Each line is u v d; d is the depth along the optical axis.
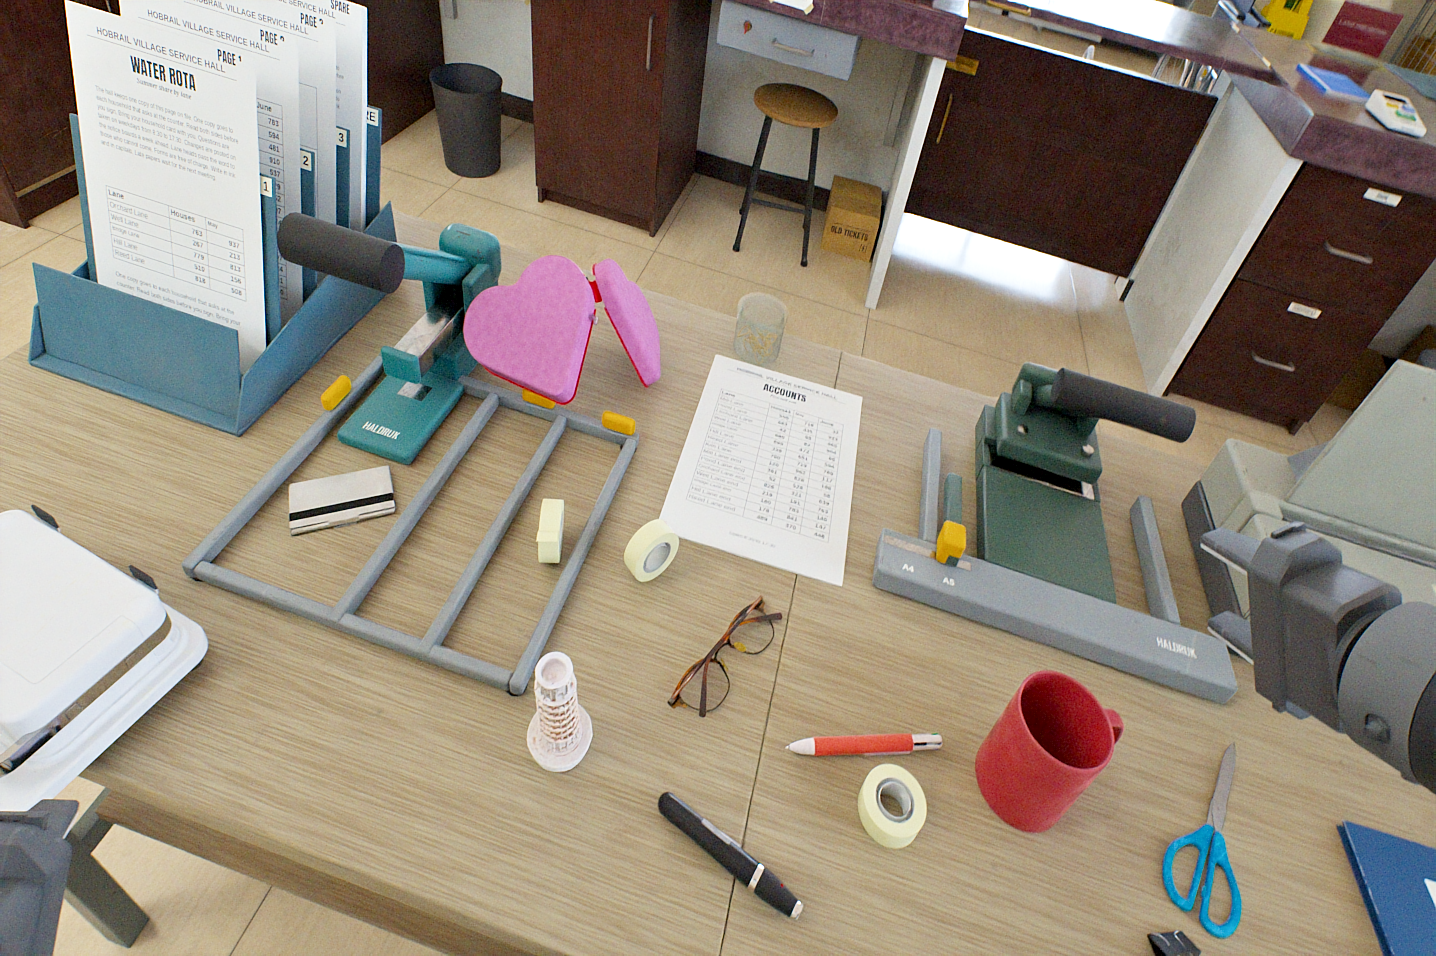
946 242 3.071
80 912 1.042
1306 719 0.772
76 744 0.539
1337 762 0.743
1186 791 0.694
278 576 0.687
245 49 0.777
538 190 2.719
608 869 0.569
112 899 1.054
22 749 0.507
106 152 0.780
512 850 0.566
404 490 0.776
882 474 0.913
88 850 0.993
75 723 0.537
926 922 0.581
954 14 2.037
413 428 0.811
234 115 0.741
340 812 0.564
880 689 0.712
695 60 2.695
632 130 2.484
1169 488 0.987
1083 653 0.767
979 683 0.735
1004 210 2.900
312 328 0.859
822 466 0.900
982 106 2.707
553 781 0.605
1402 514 0.795
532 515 0.782
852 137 2.885
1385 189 2.053
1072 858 0.634
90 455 0.741
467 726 0.623
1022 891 0.608
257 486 0.727
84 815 1.006
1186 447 2.396
